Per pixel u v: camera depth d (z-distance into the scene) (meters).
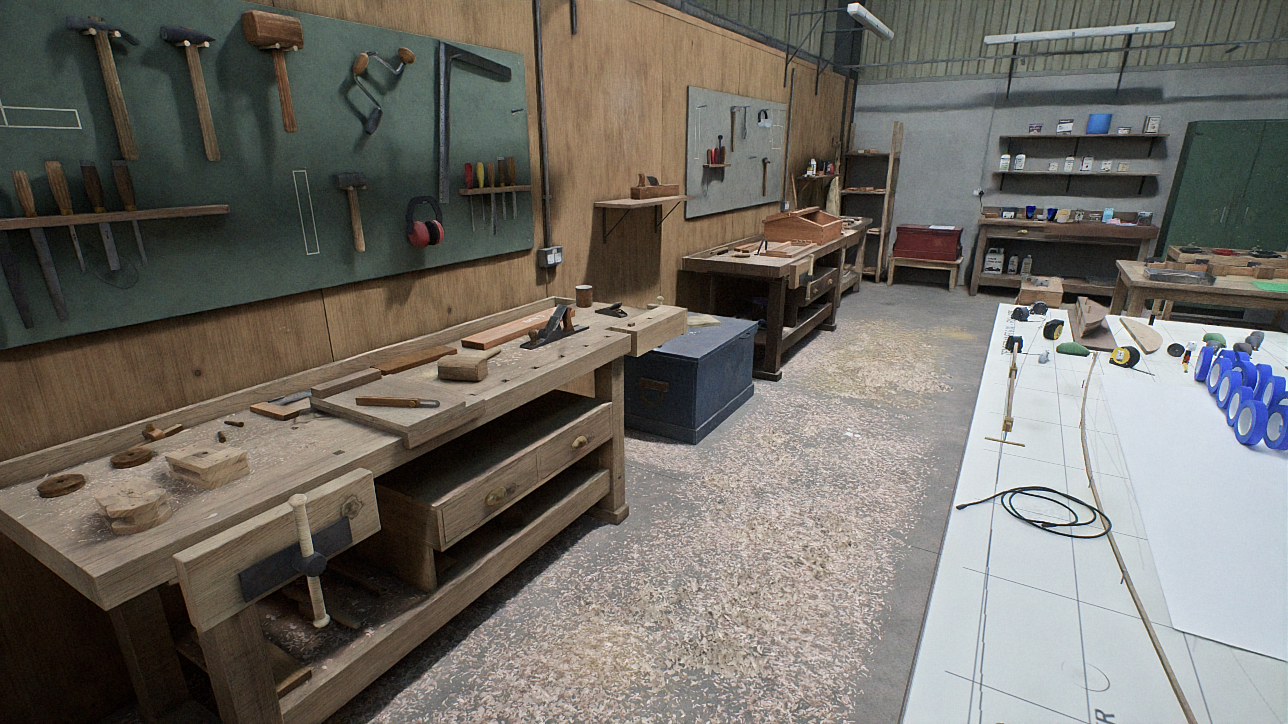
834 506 2.935
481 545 2.225
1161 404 2.026
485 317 2.831
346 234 2.218
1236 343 2.550
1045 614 1.111
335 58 2.081
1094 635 1.064
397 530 1.974
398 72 2.249
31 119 1.481
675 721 1.829
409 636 1.856
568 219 3.321
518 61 2.797
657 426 3.640
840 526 2.747
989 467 1.626
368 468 1.572
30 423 1.584
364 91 2.155
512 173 2.821
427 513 1.866
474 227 2.733
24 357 1.553
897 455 3.429
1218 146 5.946
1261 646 1.038
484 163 2.722
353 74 2.119
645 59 3.701
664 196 3.906
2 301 1.489
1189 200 6.156
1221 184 6.009
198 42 1.709
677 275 4.513
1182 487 1.526
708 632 2.167
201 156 1.794
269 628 1.839
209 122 1.766
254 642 1.420
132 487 1.295
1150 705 0.930
